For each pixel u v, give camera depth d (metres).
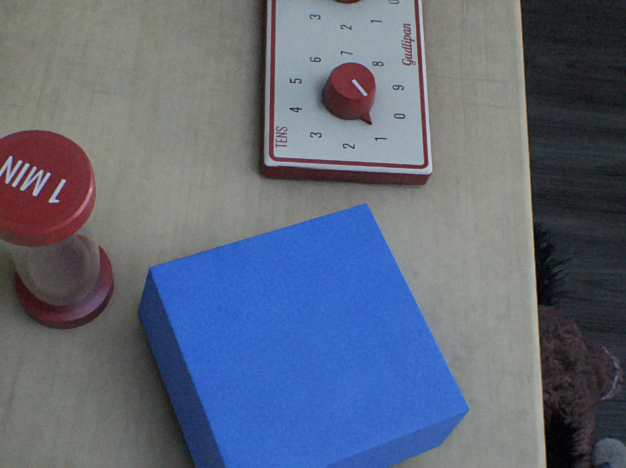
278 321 0.358
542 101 1.410
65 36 0.476
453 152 0.474
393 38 0.479
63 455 0.390
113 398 0.402
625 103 1.427
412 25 0.484
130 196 0.443
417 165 0.450
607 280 1.297
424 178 0.453
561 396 1.002
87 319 0.410
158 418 0.401
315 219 0.382
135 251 0.432
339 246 0.378
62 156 0.332
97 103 0.462
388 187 0.461
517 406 0.422
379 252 0.380
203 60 0.479
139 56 0.476
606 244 1.321
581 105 1.415
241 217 0.445
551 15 1.481
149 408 0.402
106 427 0.397
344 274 0.373
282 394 0.345
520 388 0.426
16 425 0.393
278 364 0.350
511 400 0.423
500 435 0.416
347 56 0.471
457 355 0.429
